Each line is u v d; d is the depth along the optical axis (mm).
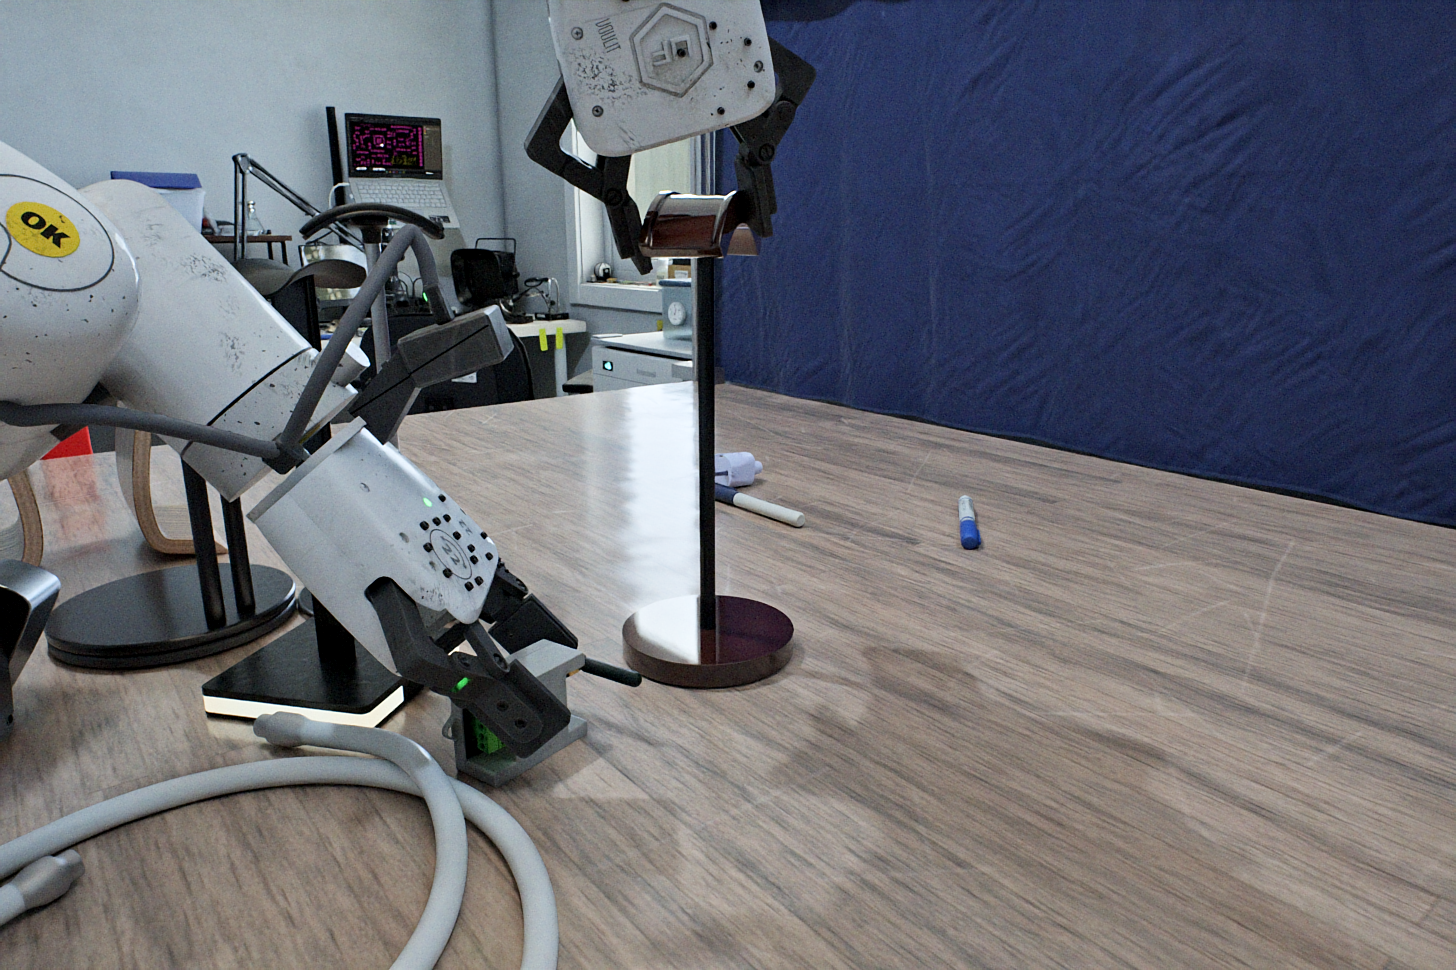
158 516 828
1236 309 985
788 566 760
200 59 2909
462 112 3460
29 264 302
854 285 1388
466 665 410
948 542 817
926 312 1310
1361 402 906
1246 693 552
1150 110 1008
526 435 1243
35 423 326
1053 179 1132
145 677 575
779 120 499
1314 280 929
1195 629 639
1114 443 1107
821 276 1455
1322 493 955
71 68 2712
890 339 1361
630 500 945
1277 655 600
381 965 350
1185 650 608
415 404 2307
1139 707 536
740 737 505
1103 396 1110
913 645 616
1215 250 987
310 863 406
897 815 438
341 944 360
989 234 1206
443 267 3529
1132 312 1060
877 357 1379
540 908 360
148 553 795
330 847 416
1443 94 813
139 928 369
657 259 3106
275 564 768
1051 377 1178
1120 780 465
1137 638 626
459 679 409
